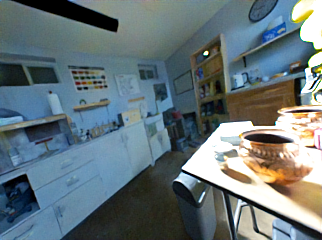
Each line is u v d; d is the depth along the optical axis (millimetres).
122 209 1274
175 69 2931
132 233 994
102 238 1047
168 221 988
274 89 1303
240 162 409
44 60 1579
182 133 2422
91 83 1852
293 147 255
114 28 1444
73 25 1326
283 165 253
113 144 1470
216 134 708
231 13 1801
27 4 987
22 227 959
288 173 252
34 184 1003
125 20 1461
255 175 343
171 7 1509
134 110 1765
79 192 1205
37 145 1273
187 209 761
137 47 2108
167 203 1157
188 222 803
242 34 1754
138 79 2521
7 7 1036
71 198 1160
